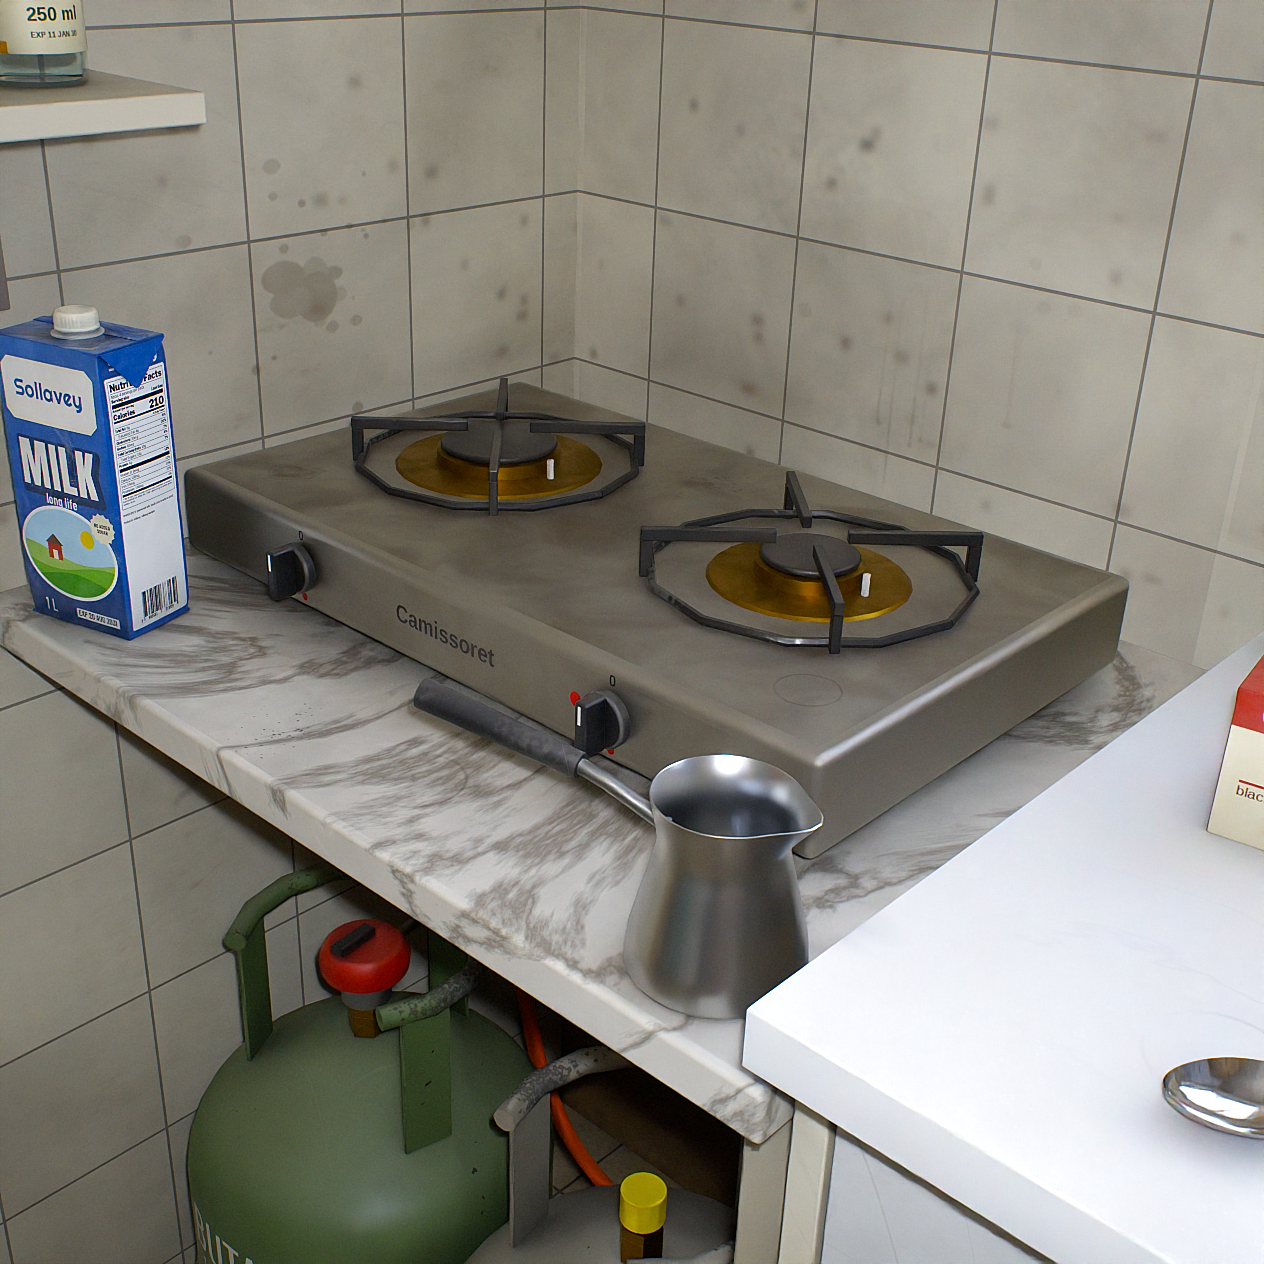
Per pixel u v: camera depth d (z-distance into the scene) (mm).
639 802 722
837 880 804
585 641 874
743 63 1210
